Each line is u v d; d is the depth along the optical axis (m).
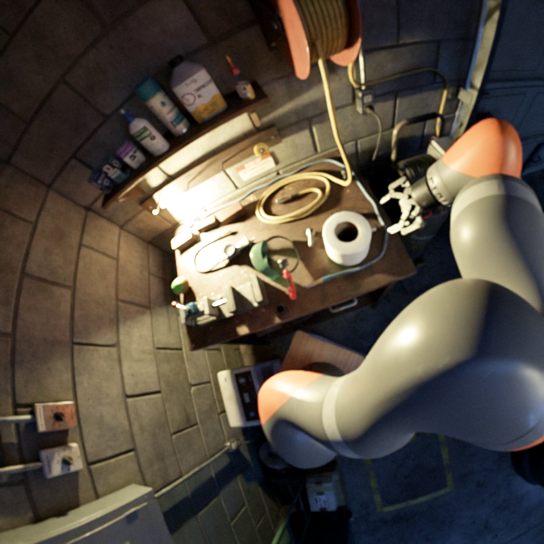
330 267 0.756
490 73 0.442
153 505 0.454
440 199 0.360
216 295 0.888
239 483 1.012
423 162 0.715
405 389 0.136
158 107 0.462
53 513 0.247
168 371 0.954
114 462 0.509
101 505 0.353
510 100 0.543
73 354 0.555
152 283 1.073
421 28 0.355
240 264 0.885
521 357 0.079
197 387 1.098
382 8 0.315
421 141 0.888
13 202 0.436
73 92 0.359
